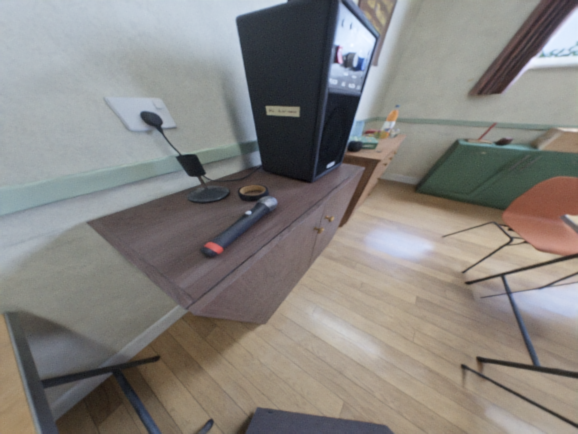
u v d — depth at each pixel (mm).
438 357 750
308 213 414
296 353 755
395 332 830
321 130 415
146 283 608
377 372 705
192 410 611
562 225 983
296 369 710
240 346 774
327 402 632
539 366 563
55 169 312
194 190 484
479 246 1347
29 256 343
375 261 1203
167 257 289
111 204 406
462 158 1635
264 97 415
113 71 306
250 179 587
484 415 611
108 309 542
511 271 840
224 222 376
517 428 587
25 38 232
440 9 1296
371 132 1599
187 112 432
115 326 598
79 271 425
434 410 619
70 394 580
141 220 378
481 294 1004
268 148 537
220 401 631
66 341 489
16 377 258
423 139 1959
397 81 1707
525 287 1047
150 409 612
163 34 331
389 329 841
